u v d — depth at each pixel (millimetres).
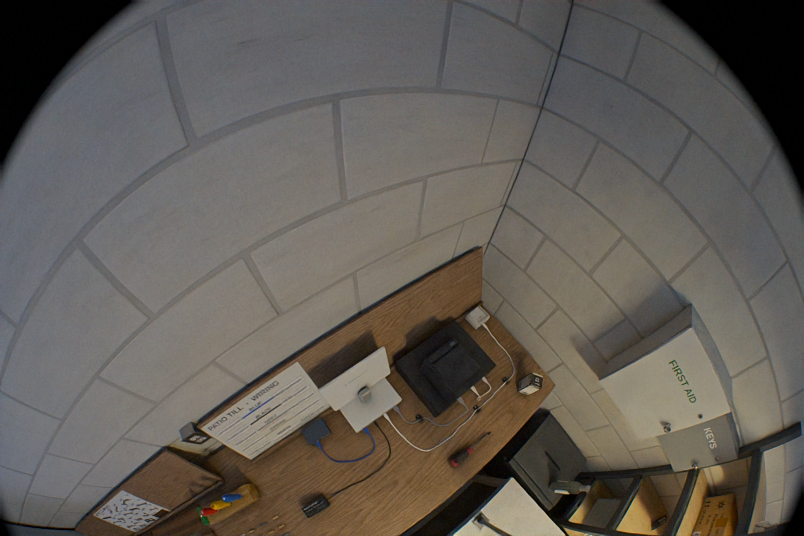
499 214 912
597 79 250
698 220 265
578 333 908
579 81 299
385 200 514
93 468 318
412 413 982
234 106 178
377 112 313
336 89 240
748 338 199
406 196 541
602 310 749
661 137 226
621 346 733
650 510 646
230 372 608
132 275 239
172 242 266
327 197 416
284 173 320
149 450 525
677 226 342
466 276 1035
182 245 284
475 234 926
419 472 880
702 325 360
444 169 531
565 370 1078
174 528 620
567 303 887
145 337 327
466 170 576
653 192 358
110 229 163
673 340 421
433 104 345
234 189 284
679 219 324
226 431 694
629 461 865
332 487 835
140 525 543
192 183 226
